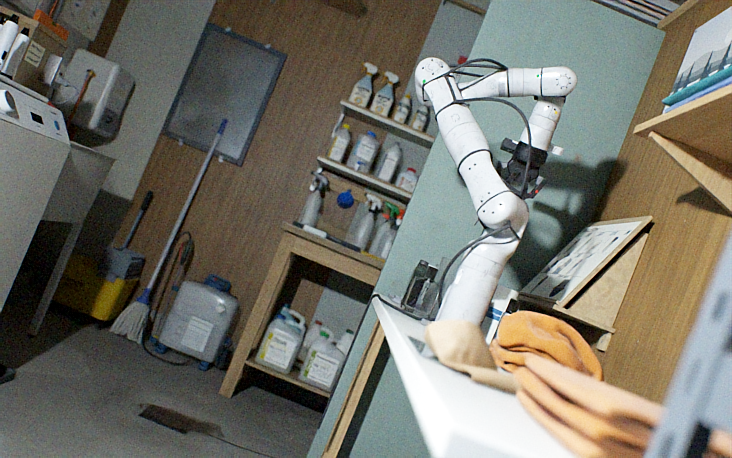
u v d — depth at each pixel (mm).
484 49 2259
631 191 2009
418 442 2213
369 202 3954
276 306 3941
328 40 3998
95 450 2168
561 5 2272
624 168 2147
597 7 2275
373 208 3808
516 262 2241
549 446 584
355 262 3403
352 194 3953
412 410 2215
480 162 1517
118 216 3929
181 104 3947
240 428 2968
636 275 1741
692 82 1878
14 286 3383
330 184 3950
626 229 1805
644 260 1730
